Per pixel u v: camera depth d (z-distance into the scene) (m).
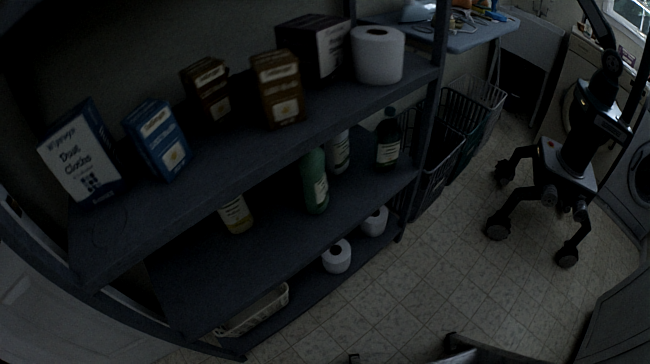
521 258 1.043
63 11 0.186
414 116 1.393
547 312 0.813
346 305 1.038
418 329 0.926
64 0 0.136
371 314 0.999
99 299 0.291
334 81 0.539
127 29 0.382
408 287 1.059
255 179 0.397
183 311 0.577
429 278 1.073
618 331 0.343
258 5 0.552
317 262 1.039
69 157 0.279
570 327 0.706
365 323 0.976
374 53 0.465
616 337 0.330
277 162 0.408
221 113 0.455
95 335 0.532
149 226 0.328
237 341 0.830
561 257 0.979
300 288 0.969
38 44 0.234
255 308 0.917
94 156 0.308
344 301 1.051
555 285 0.890
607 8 0.706
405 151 1.525
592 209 1.113
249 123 0.463
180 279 0.640
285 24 0.480
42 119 0.323
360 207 0.762
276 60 0.371
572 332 0.683
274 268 0.657
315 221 0.744
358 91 0.505
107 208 0.357
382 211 1.055
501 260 1.062
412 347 0.877
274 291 0.962
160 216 0.339
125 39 0.393
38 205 0.383
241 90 0.553
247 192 0.834
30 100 0.265
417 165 0.833
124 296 0.585
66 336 0.438
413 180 0.888
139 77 0.466
